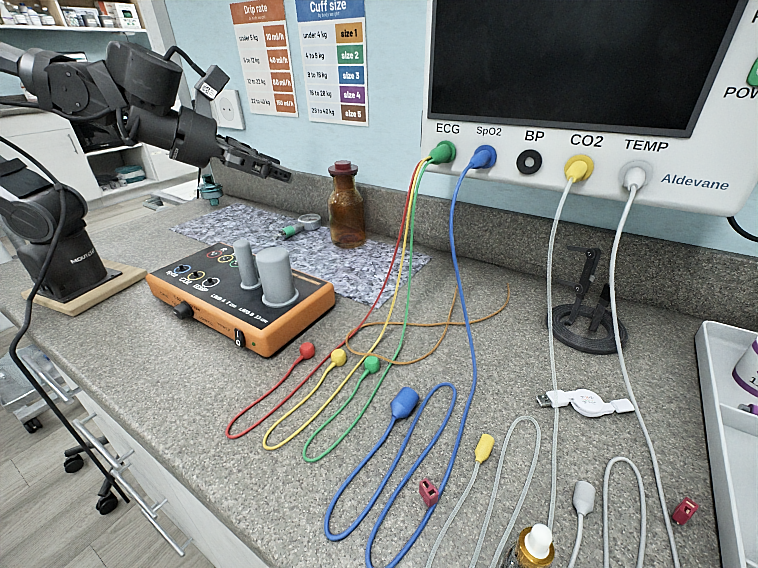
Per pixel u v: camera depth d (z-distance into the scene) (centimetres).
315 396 40.5
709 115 30.2
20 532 111.1
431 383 41.7
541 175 39.6
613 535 28.4
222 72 47.9
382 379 42.1
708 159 31.5
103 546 107.5
